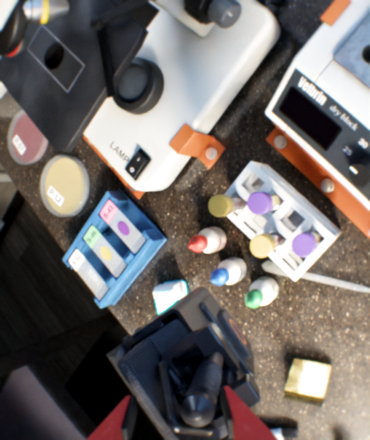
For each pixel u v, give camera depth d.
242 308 0.486
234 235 0.484
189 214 0.510
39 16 0.259
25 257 1.955
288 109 0.382
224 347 0.217
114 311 0.577
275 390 0.473
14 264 2.001
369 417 0.421
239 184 0.412
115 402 1.509
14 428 1.096
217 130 0.484
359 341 0.424
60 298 1.862
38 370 1.016
